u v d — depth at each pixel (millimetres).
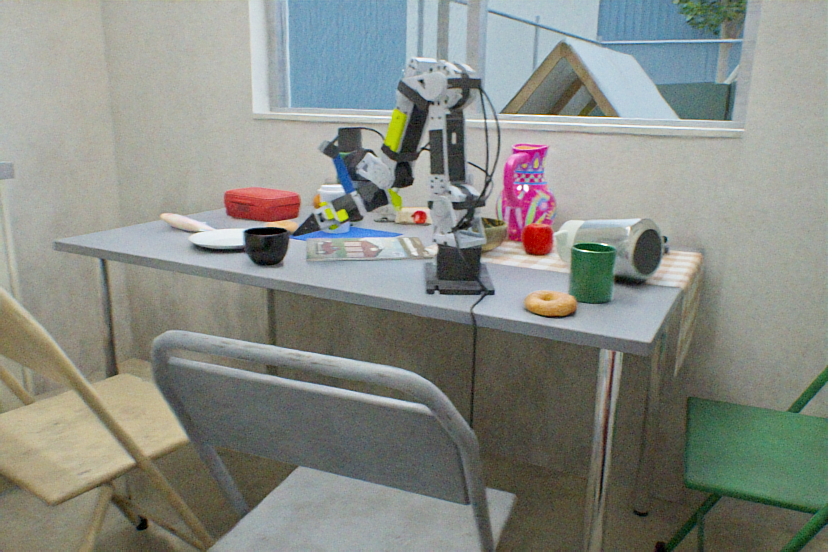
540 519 1832
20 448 1276
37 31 2331
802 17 1538
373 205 1498
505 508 1118
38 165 2399
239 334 2568
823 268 1627
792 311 1679
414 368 2234
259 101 2328
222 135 2394
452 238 1313
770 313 1703
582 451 2022
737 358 1762
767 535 1782
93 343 2698
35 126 2370
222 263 1474
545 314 1150
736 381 1776
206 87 2380
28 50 2313
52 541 1707
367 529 1057
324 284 1327
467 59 2015
